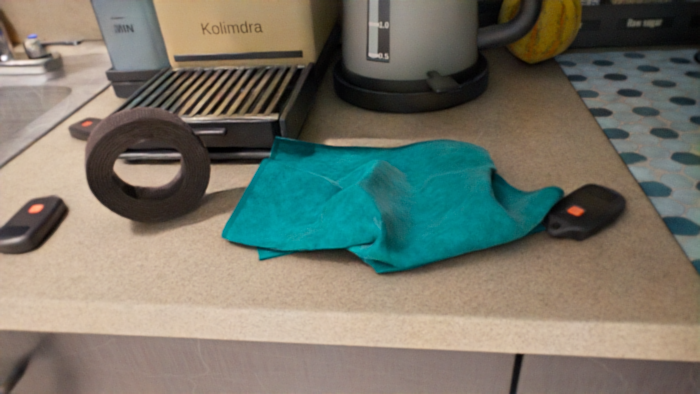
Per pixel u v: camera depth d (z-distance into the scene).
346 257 0.344
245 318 0.316
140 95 0.505
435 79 0.493
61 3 0.834
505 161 0.434
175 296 0.325
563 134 0.466
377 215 0.324
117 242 0.378
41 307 0.333
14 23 0.864
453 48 0.512
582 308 0.292
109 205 0.370
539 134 0.470
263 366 0.373
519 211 0.347
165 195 0.392
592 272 0.315
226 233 0.360
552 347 0.298
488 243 0.326
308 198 0.379
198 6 0.533
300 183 0.382
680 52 0.613
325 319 0.307
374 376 0.365
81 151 0.511
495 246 0.343
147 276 0.343
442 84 0.481
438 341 0.307
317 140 0.493
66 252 0.372
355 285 0.321
